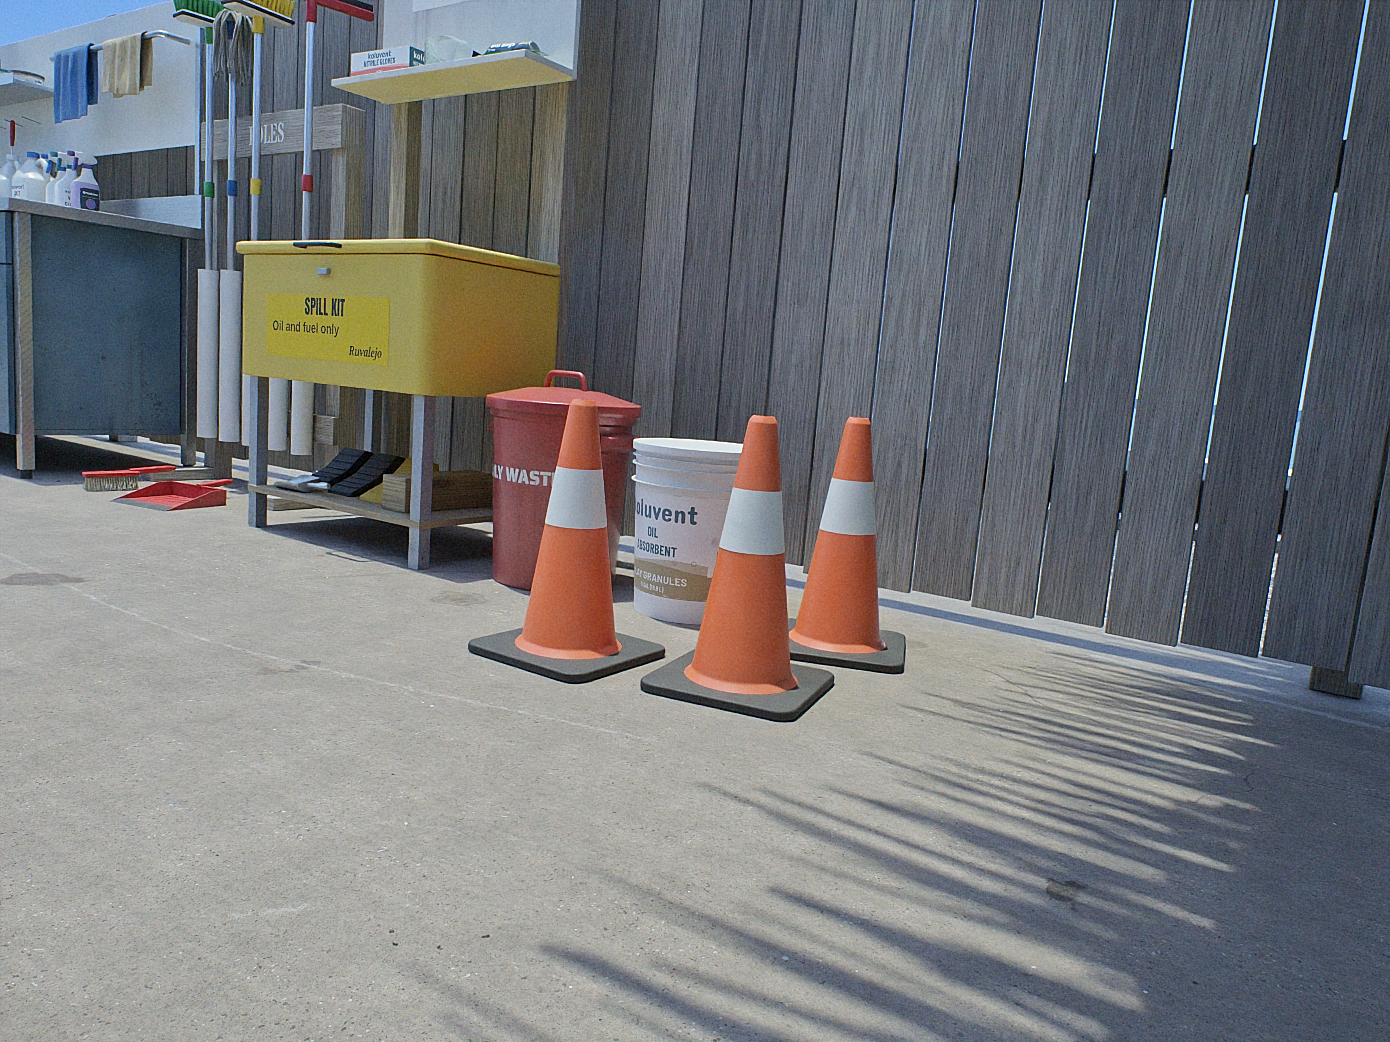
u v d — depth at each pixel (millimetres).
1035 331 2166
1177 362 2014
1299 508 1912
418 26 2874
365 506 2563
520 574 2290
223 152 3443
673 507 2065
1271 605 1950
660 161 2693
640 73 2712
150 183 4168
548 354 2643
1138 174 2027
